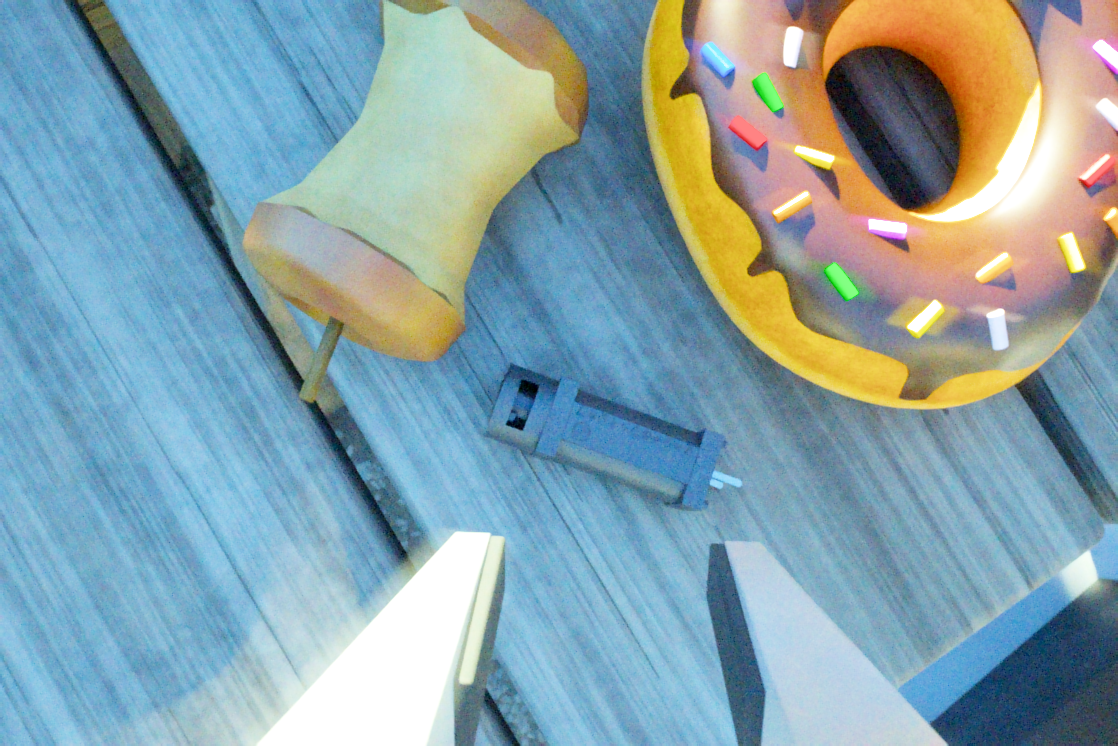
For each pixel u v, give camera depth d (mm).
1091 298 159
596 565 174
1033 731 624
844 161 153
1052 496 188
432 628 96
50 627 160
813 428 183
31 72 173
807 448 183
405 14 152
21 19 174
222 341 170
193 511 166
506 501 173
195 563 164
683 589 175
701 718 173
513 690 890
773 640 95
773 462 181
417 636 94
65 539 162
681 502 164
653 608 174
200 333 170
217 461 167
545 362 178
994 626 735
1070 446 198
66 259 169
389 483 902
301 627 165
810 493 181
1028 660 706
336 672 87
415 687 85
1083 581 751
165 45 177
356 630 166
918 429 186
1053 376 193
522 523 173
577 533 174
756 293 158
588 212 183
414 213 146
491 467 174
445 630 96
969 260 154
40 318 167
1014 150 166
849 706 84
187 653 162
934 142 196
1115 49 162
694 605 175
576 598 173
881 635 179
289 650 164
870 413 185
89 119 173
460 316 157
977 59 174
